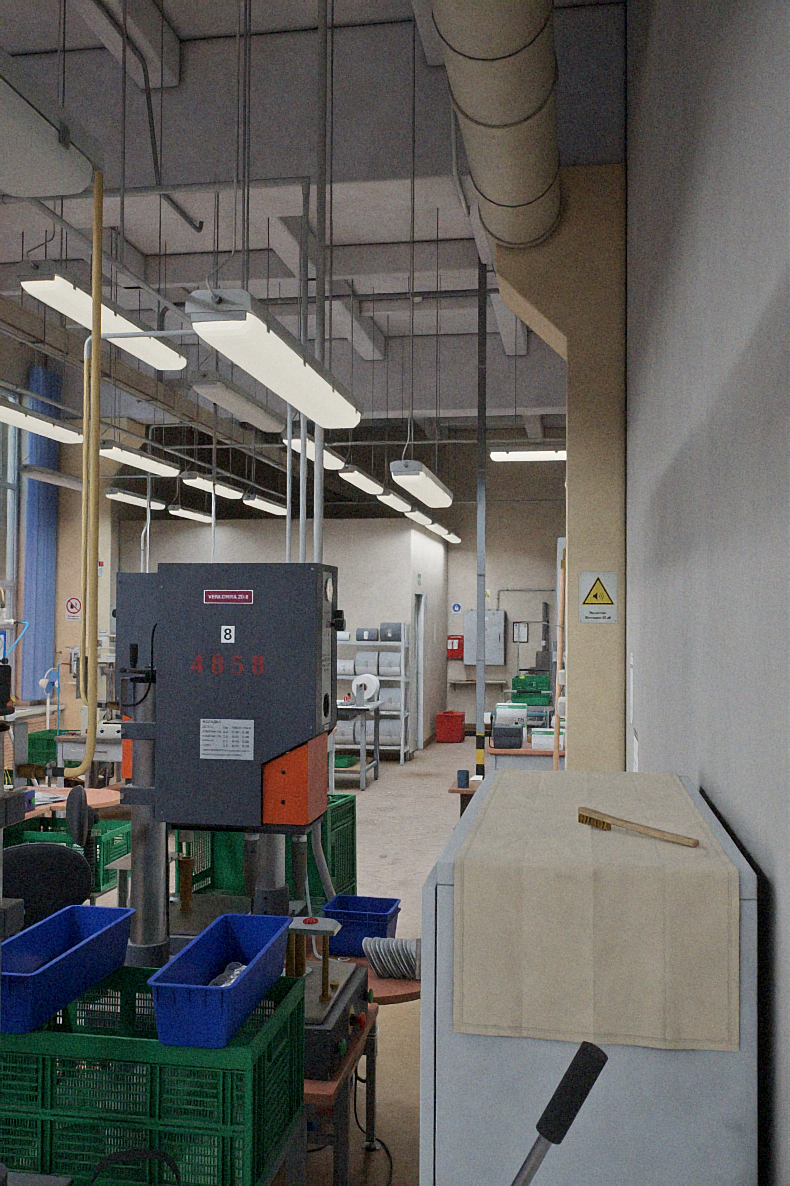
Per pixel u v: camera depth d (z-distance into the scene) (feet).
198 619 9.023
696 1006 4.183
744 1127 4.157
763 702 4.437
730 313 5.418
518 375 36.805
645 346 12.126
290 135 17.863
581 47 17.087
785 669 3.972
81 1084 6.765
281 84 17.910
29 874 13.087
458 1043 4.350
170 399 30.719
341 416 11.103
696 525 6.929
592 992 4.241
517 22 10.711
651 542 11.078
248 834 9.255
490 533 55.970
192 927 10.908
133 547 46.058
